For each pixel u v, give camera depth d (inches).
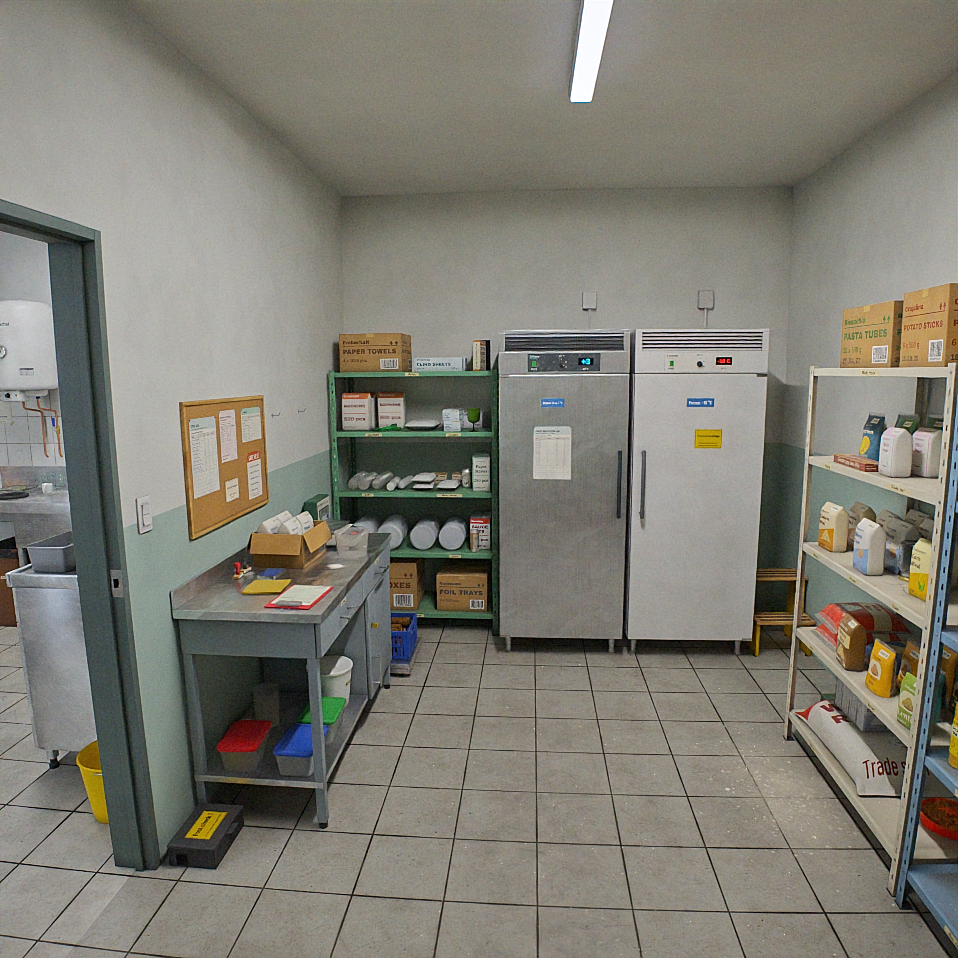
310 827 96.09
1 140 60.04
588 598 152.06
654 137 130.37
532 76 102.97
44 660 104.62
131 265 81.94
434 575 186.63
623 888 83.70
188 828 90.65
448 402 179.07
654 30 88.22
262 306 123.61
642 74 102.01
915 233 110.41
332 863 88.69
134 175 81.97
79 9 69.97
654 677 144.03
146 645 85.77
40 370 174.35
